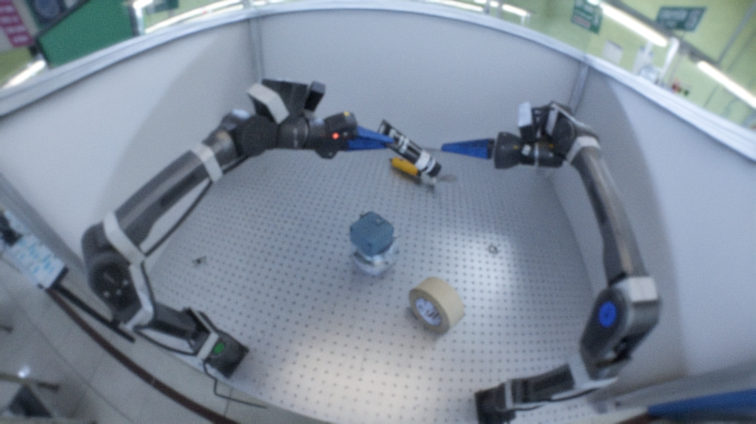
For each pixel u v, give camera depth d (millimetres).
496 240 780
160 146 611
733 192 172
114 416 602
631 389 298
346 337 554
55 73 206
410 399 442
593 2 1309
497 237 790
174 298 566
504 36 752
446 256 734
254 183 945
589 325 197
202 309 560
